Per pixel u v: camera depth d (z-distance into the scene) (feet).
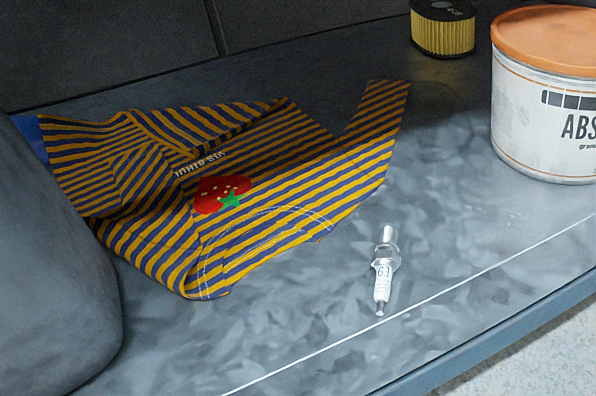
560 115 1.302
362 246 1.265
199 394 0.917
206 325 1.054
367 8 2.665
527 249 1.258
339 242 1.276
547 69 1.219
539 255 1.239
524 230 1.313
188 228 1.290
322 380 0.956
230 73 2.139
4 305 0.723
